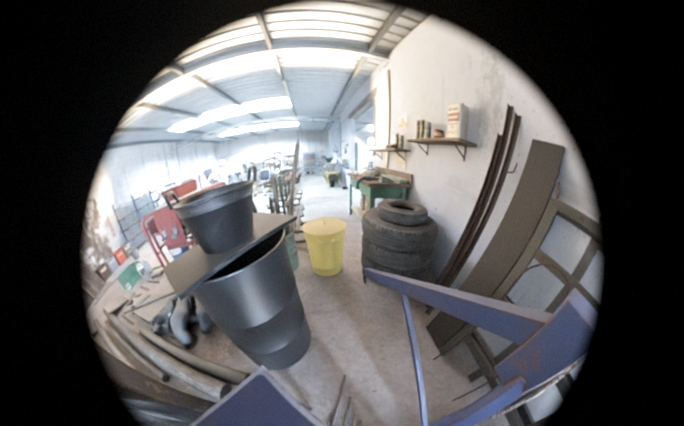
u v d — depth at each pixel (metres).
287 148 9.035
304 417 0.263
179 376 0.641
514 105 0.385
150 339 0.807
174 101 1.382
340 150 6.083
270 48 0.966
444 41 0.470
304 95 3.230
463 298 0.399
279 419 0.252
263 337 0.700
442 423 0.308
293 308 0.827
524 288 0.670
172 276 0.425
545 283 0.511
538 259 0.460
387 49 1.148
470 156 0.941
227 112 3.305
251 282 0.546
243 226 0.576
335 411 0.726
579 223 0.231
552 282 0.461
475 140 0.831
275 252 0.621
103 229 1.440
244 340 0.674
